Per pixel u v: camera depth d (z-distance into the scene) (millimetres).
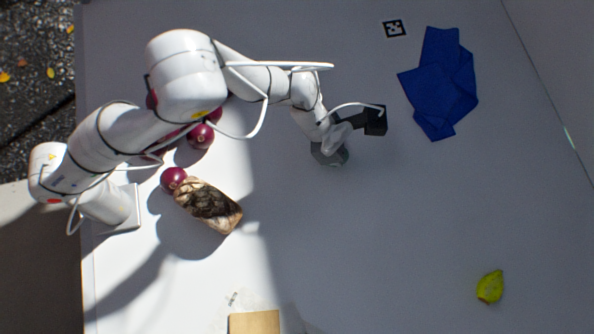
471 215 1083
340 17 1313
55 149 788
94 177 732
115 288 1027
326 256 1050
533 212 1084
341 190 1111
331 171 1130
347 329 988
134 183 1106
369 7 1326
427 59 1251
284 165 1138
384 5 1328
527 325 986
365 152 1149
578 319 989
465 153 1145
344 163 1107
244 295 1018
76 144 669
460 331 983
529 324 987
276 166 1137
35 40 2254
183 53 530
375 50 1268
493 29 1291
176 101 531
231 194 1110
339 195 1106
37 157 780
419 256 1047
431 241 1060
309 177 1125
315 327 985
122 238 1071
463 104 1196
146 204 1103
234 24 1308
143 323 998
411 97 1204
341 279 1030
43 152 781
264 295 1018
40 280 1795
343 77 1235
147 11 1331
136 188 1102
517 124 1174
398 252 1051
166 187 1049
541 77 1220
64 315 1743
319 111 902
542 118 1180
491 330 983
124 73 1249
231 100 1211
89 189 852
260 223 1082
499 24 1298
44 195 771
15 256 1833
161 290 1025
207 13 1325
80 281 1792
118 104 658
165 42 530
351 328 989
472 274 1030
